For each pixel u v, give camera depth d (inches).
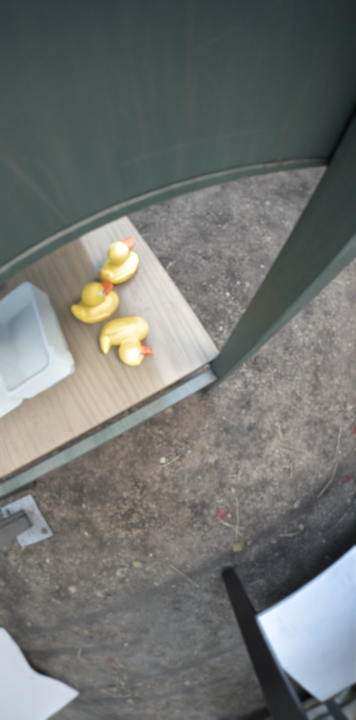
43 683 14.92
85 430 17.62
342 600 15.15
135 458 27.29
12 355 16.46
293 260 5.71
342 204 3.45
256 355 29.94
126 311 19.55
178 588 23.73
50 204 2.12
